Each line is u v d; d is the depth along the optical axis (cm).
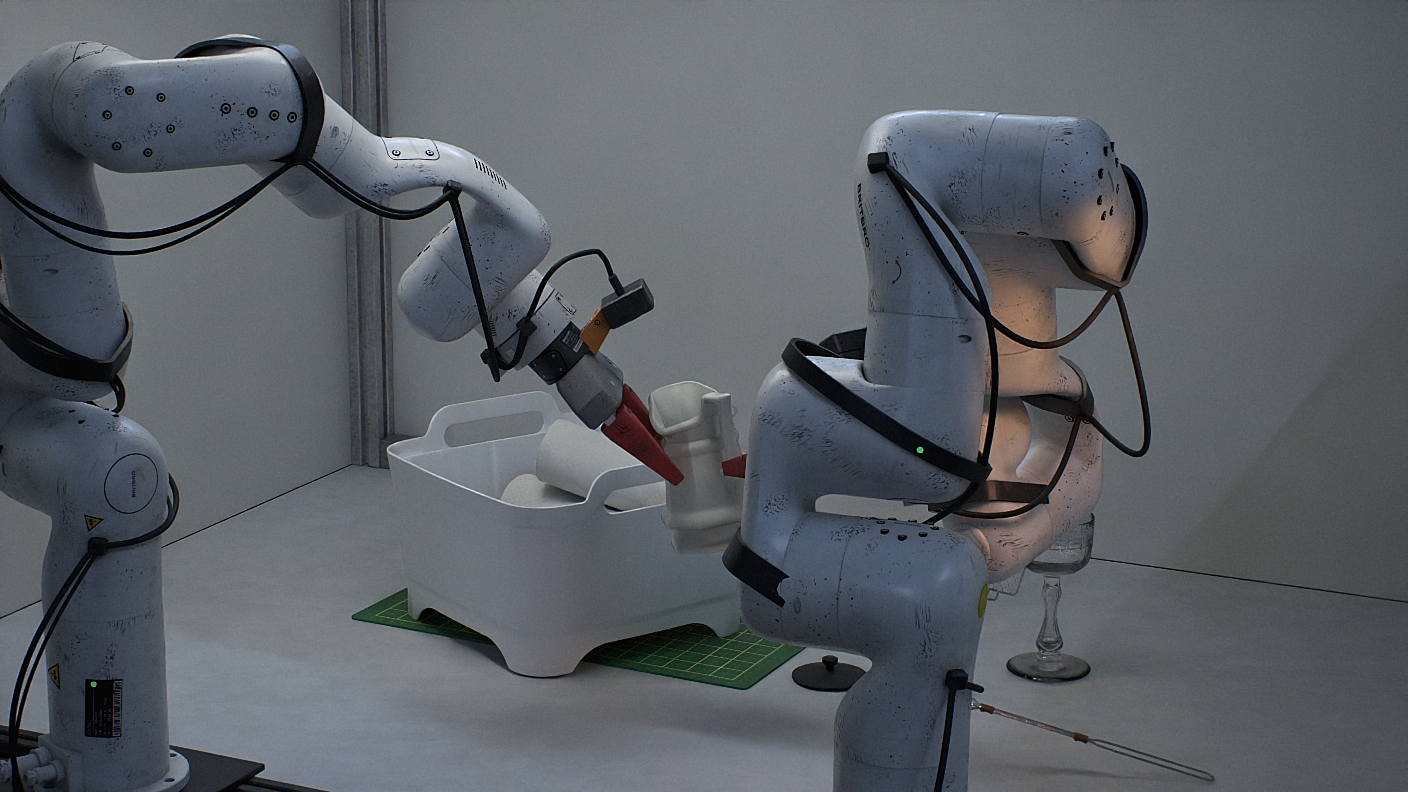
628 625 255.6
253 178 300.2
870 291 180.1
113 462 205.3
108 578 208.0
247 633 264.2
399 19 313.7
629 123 303.6
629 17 300.6
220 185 294.5
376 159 212.0
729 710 244.3
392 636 263.7
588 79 304.6
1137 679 253.2
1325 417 276.1
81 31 269.6
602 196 307.2
